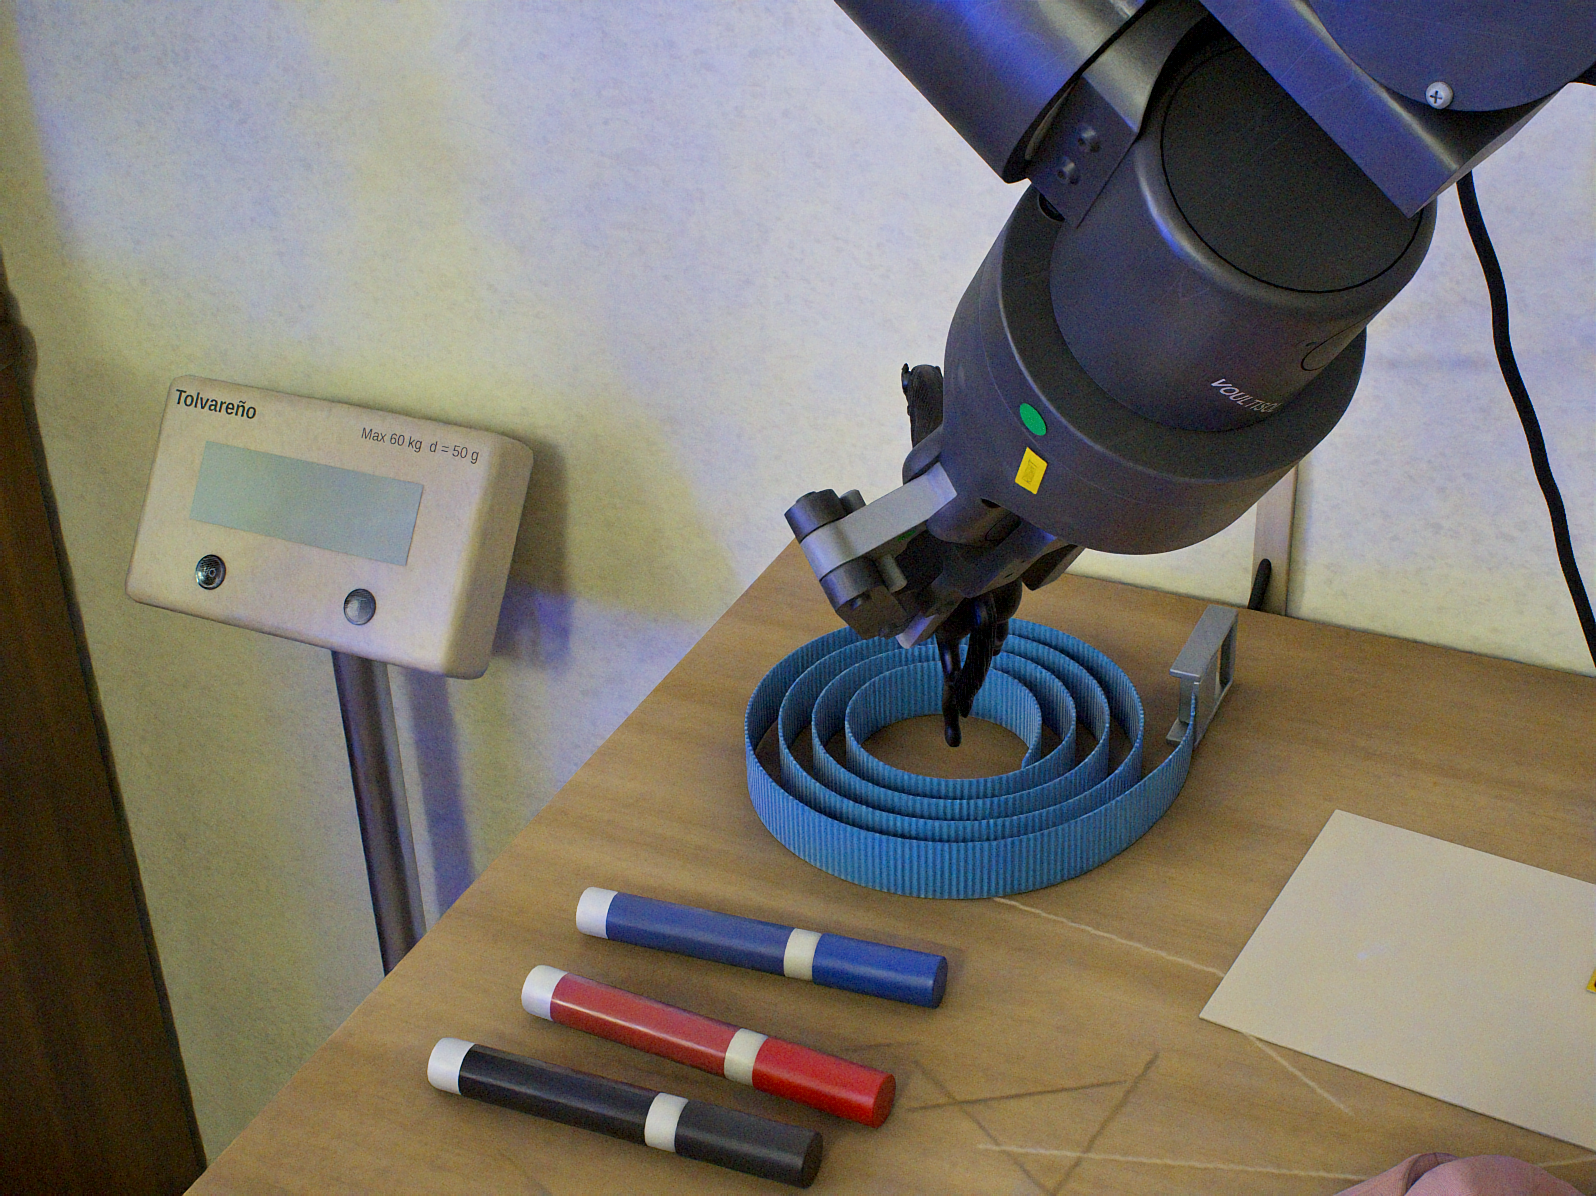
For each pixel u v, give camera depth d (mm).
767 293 1073
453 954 830
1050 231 442
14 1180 1432
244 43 1132
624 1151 742
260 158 1163
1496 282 820
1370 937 821
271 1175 737
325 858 1409
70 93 1197
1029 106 393
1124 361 420
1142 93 387
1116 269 405
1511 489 962
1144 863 864
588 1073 751
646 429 1142
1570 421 936
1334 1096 754
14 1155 1428
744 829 890
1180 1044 778
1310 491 1003
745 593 1044
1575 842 866
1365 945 817
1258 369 406
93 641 1404
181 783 1434
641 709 964
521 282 1131
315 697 1342
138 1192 1555
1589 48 330
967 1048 780
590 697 1247
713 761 930
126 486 1324
